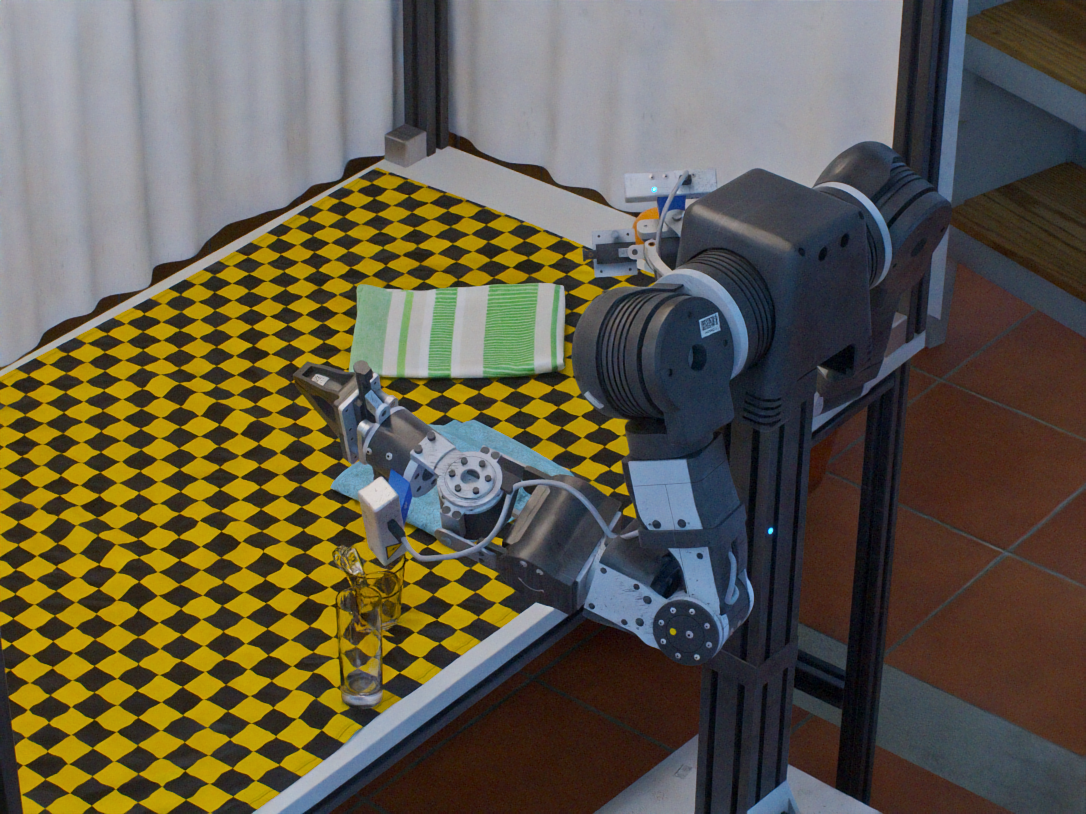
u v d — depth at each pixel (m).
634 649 3.880
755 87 3.227
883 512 3.297
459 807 3.600
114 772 2.536
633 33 3.297
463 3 3.485
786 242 2.276
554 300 3.196
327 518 2.875
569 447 2.989
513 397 3.070
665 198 2.784
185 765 2.547
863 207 2.388
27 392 3.069
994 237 4.328
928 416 4.380
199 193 3.304
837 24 3.110
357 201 3.436
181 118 3.225
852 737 3.495
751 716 2.555
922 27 2.975
